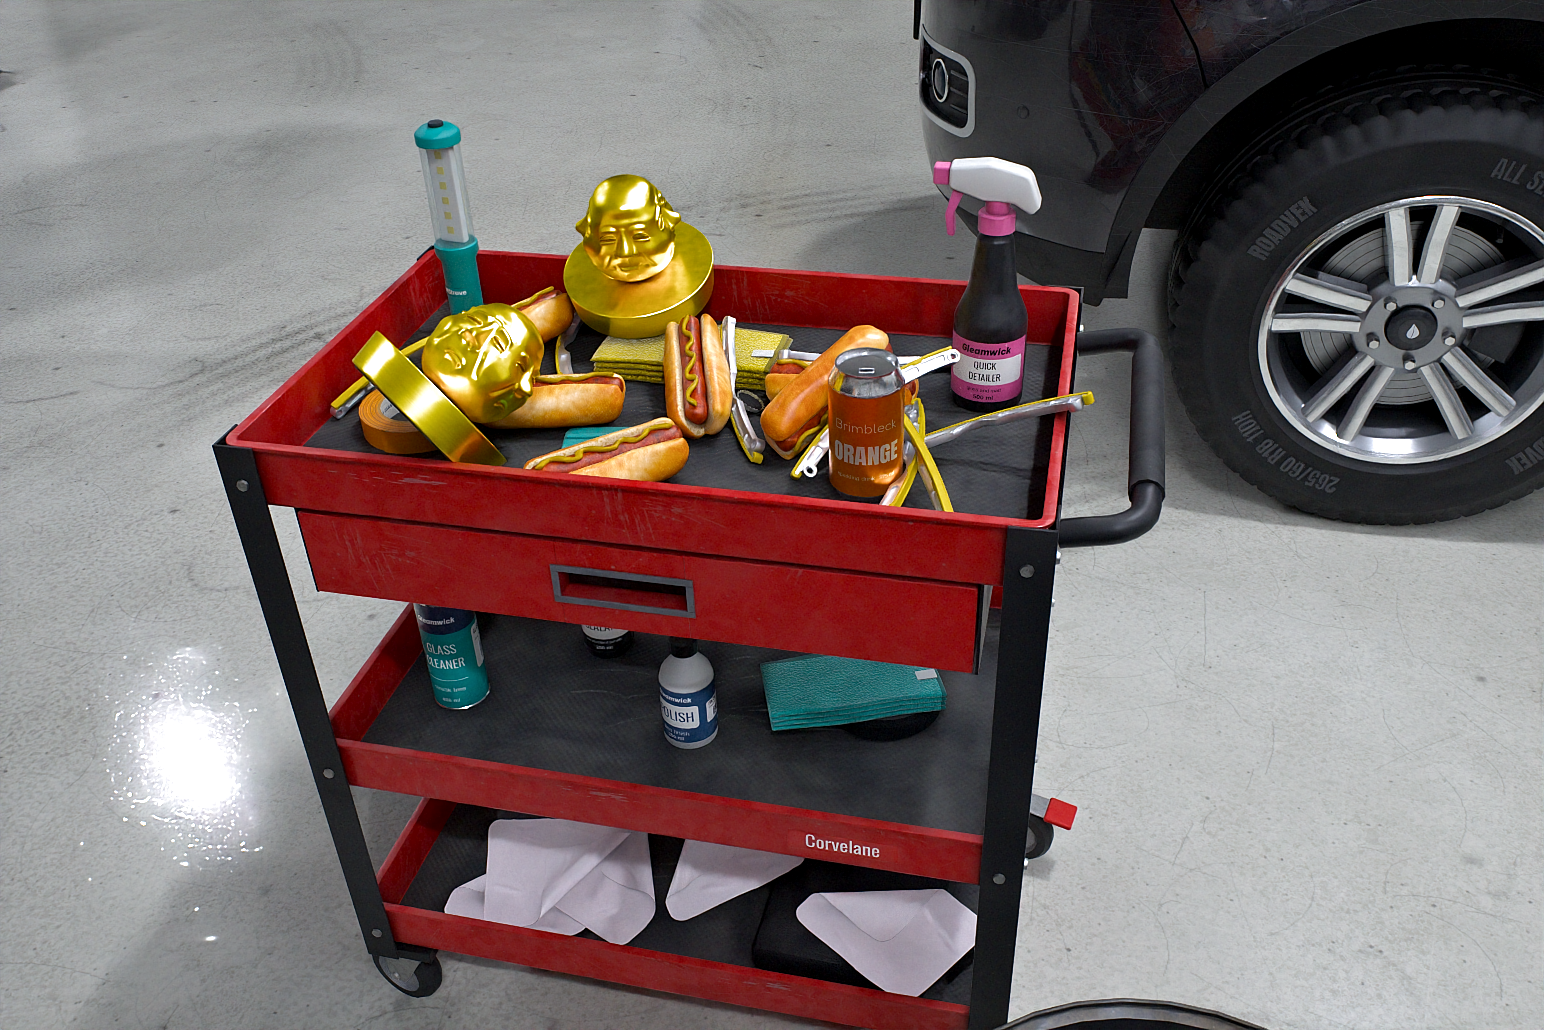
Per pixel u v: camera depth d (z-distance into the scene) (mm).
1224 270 2243
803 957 1518
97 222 3981
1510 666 2146
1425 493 2381
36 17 6176
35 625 2369
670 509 1151
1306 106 2229
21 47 5730
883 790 1424
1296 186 2142
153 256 3748
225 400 3034
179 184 4228
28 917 1828
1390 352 2304
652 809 1368
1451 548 2413
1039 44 2170
